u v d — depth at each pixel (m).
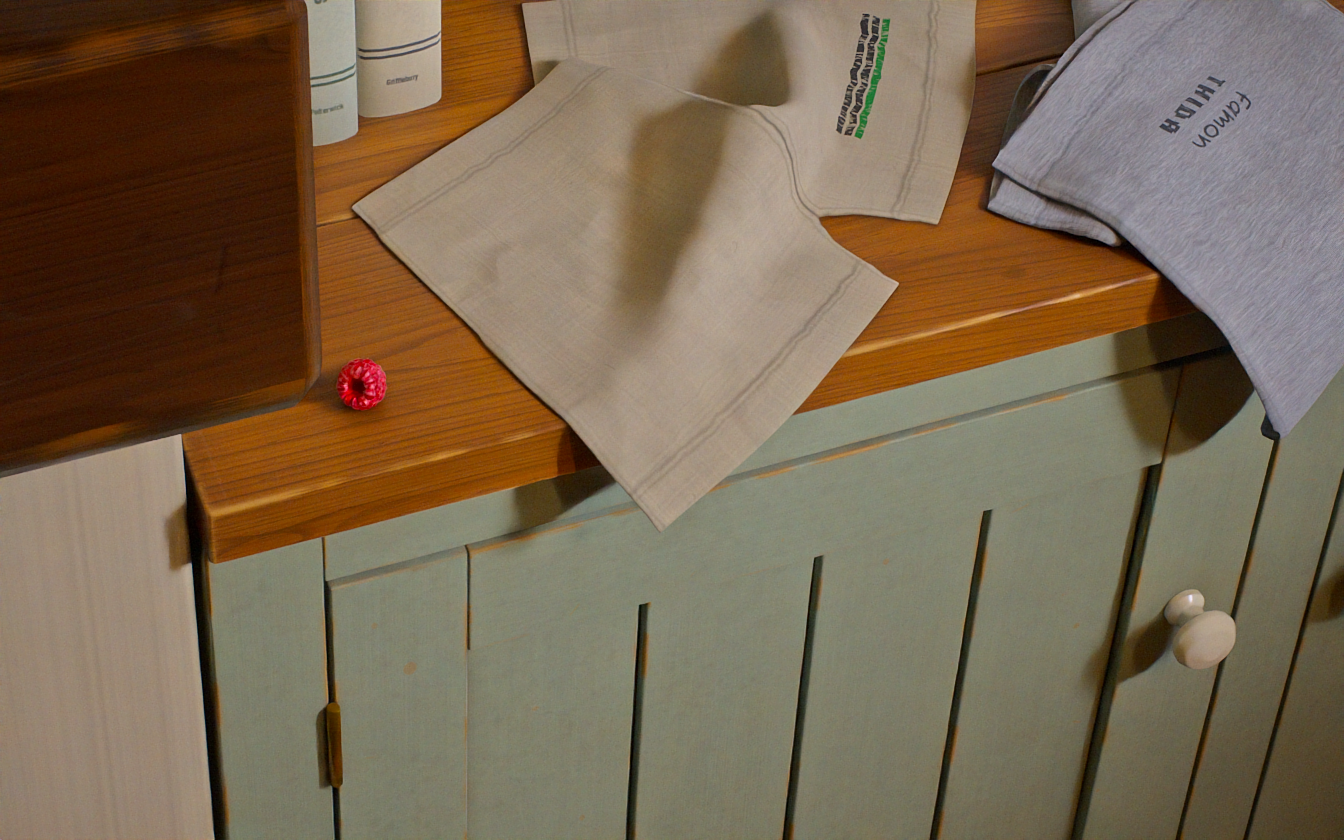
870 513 1.429
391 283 1.349
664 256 1.348
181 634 1.314
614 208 1.383
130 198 0.911
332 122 1.401
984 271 1.370
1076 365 1.416
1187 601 1.560
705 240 1.341
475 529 1.339
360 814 1.436
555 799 1.497
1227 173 1.396
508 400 1.304
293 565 1.310
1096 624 1.567
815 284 1.357
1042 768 1.635
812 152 1.397
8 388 0.942
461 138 1.411
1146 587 1.548
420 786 1.439
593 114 1.412
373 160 1.402
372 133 1.414
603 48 1.458
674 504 1.312
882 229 1.386
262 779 1.394
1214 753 1.672
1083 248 1.383
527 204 1.383
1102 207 1.378
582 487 1.346
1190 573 1.554
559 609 1.393
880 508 1.430
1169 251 1.374
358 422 1.292
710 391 1.312
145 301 0.939
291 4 0.893
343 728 1.391
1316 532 1.571
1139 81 1.421
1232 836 1.735
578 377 1.310
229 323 0.957
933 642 1.526
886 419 1.391
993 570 1.506
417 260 1.356
